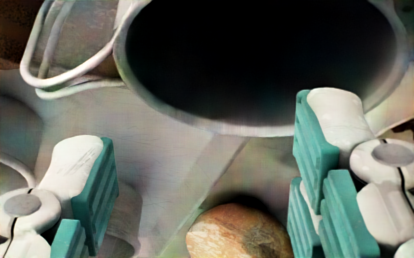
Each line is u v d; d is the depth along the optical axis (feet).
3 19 1.074
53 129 1.654
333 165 0.435
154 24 0.931
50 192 0.478
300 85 0.949
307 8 1.022
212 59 0.985
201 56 0.979
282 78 0.968
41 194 0.468
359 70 0.883
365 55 0.881
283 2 1.049
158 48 0.925
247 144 1.646
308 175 0.475
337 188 0.394
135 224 1.841
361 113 0.469
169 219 2.004
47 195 0.467
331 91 0.485
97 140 0.523
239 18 1.039
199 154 1.692
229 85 0.968
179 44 0.965
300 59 0.975
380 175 0.400
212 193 1.900
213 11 1.034
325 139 0.439
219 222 1.798
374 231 0.359
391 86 0.802
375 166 0.406
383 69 0.824
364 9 0.919
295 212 0.526
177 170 1.779
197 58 0.974
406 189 0.398
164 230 2.067
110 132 1.640
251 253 1.742
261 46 1.009
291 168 1.730
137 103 1.517
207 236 1.834
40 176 1.889
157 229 2.106
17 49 1.067
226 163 1.616
